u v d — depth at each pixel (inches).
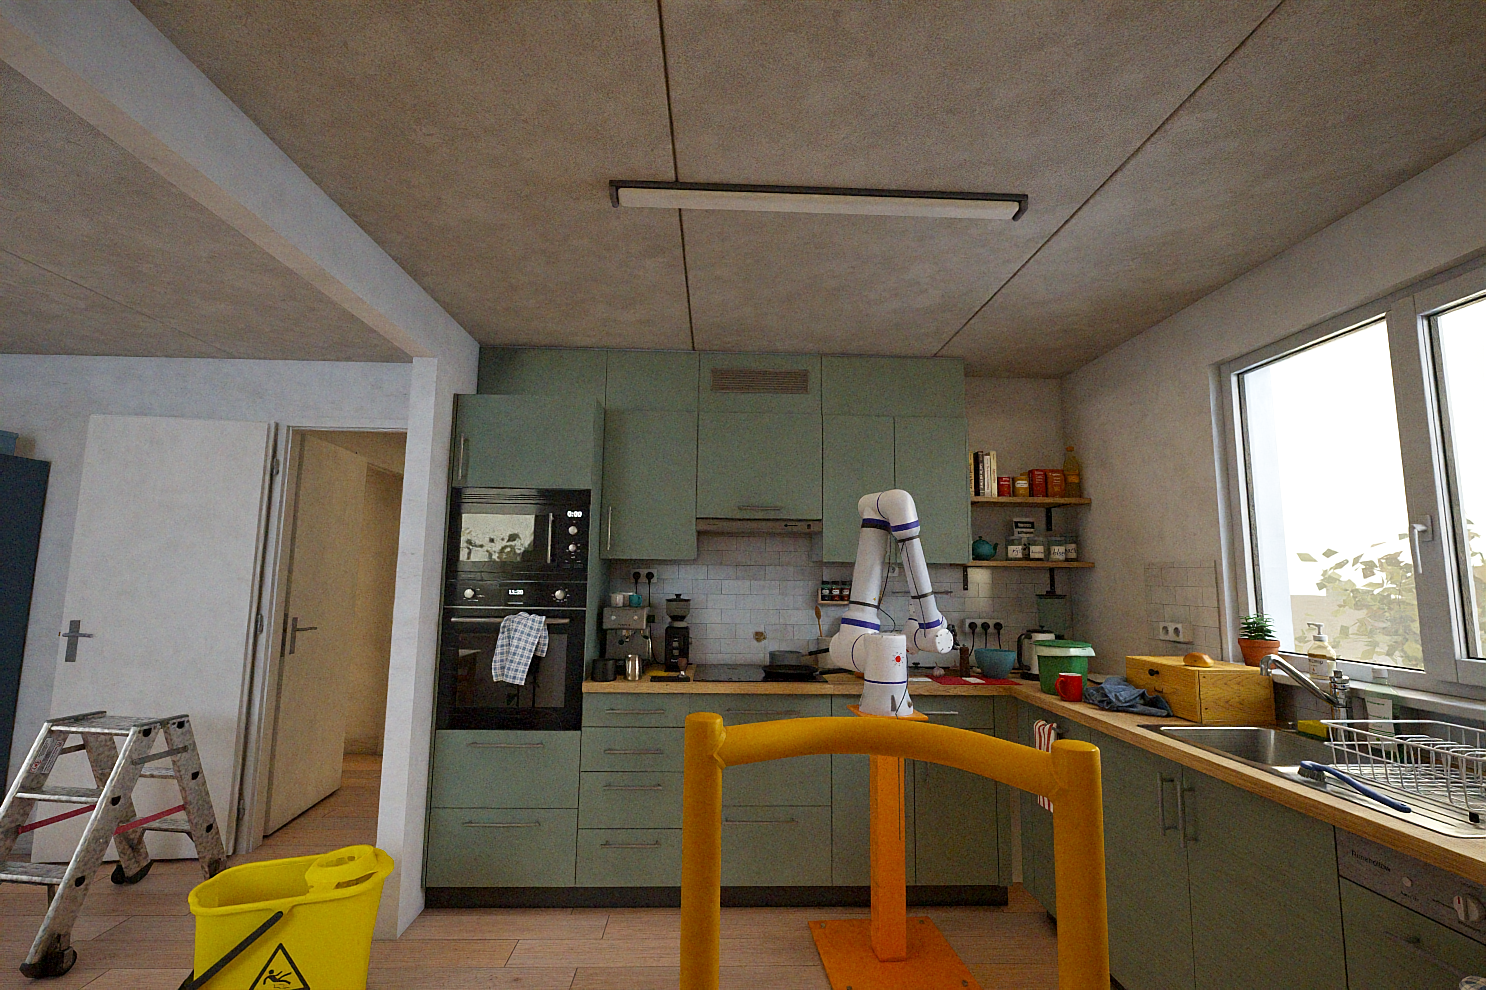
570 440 112.70
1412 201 69.55
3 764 122.91
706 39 53.08
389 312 90.61
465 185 73.56
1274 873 58.83
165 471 127.11
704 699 108.35
